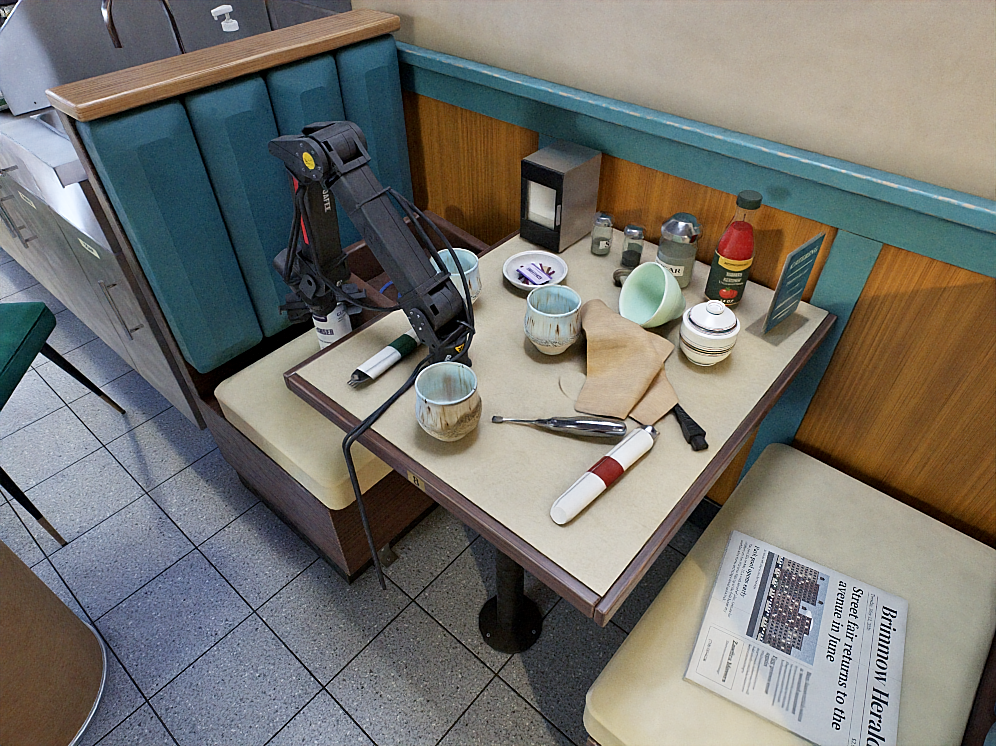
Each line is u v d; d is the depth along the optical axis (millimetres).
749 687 911
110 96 1028
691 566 1073
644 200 1247
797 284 1028
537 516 800
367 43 1356
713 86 1053
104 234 1327
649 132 1131
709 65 1039
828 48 916
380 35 1361
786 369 997
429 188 1671
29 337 1567
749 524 1126
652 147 1165
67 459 1855
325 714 1333
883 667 930
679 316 1069
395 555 1605
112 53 1485
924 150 903
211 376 1514
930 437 1113
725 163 1088
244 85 1190
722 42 1007
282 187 1342
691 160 1127
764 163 1024
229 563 1597
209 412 1526
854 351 1122
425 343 948
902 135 912
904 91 883
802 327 1073
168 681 1386
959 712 900
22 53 1360
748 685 913
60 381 2103
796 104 983
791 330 1068
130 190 1117
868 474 1237
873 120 926
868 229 991
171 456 1858
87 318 2017
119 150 1073
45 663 1197
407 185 1617
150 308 1479
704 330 948
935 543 1093
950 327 995
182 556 1614
